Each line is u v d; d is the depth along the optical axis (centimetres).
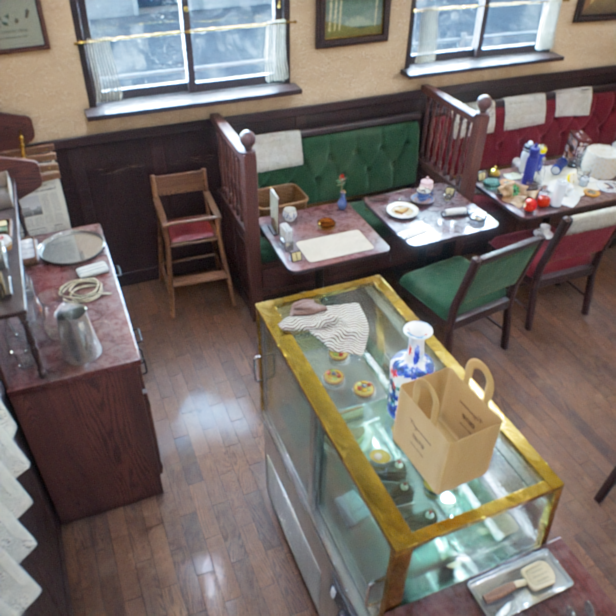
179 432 314.2
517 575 165.6
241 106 373.3
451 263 366.4
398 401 156.4
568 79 458.2
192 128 367.4
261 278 366.6
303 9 353.8
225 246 417.5
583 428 319.4
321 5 353.2
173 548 264.0
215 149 382.1
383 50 387.9
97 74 327.5
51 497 259.2
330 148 400.5
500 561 193.4
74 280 269.9
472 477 154.3
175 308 395.2
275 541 267.0
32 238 291.8
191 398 333.1
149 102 347.3
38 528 220.9
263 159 385.9
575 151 443.8
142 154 366.3
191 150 376.5
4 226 241.4
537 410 329.0
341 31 368.7
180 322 384.0
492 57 423.1
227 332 376.8
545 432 317.1
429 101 410.3
